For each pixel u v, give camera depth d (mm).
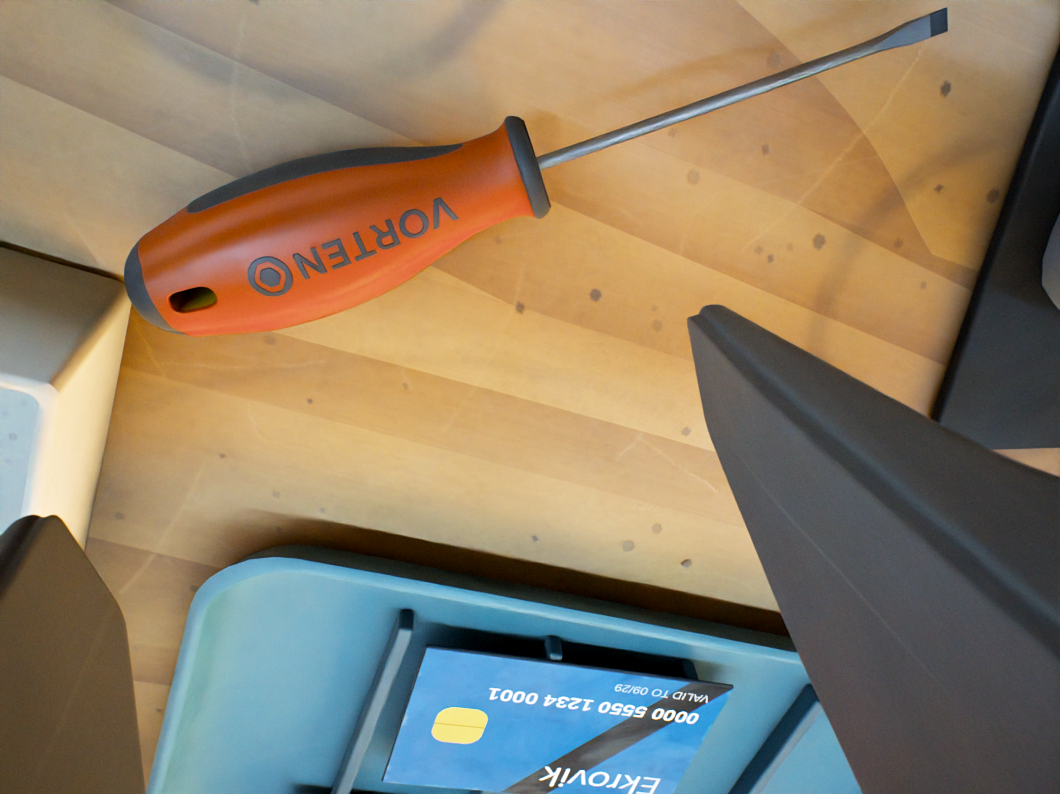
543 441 200
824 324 191
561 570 222
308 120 157
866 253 183
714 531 220
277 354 181
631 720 237
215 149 158
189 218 146
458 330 182
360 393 188
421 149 148
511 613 223
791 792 276
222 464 194
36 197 160
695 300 184
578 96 160
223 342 178
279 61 152
